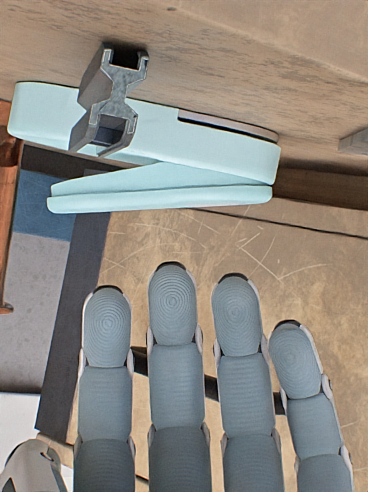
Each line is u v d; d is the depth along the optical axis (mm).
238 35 258
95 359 325
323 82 300
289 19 265
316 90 317
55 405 642
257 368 323
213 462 546
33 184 902
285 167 615
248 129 434
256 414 322
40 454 315
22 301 961
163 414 330
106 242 629
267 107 375
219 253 562
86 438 325
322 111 358
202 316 565
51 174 962
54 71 393
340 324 499
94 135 301
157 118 426
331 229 511
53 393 645
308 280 516
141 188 439
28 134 436
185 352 329
